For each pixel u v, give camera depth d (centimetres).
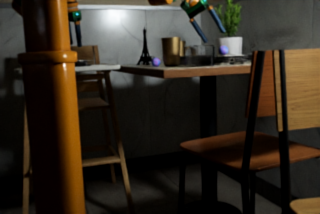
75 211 91.5
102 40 211.9
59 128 87.3
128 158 228.3
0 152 199.0
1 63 193.1
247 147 96.5
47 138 88.8
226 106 213.1
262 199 182.2
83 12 205.6
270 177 178.7
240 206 175.0
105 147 203.4
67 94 86.9
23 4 86.9
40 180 92.0
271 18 167.1
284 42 160.1
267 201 179.6
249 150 96.6
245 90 192.7
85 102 175.5
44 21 84.9
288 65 78.8
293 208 74.8
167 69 110.0
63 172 89.1
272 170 176.7
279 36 162.9
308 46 146.7
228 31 169.2
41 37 86.0
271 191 177.7
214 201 161.9
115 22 213.4
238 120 202.0
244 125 196.7
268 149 119.6
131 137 227.2
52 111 86.9
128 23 216.5
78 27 139.6
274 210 169.3
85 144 216.6
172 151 239.6
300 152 114.8
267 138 134.4
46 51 85.5
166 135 236.3
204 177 160.6
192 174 223.2
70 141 88.6
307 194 154.9
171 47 129.7
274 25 165.5
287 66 78.7
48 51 85.3
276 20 163.9
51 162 89.5
